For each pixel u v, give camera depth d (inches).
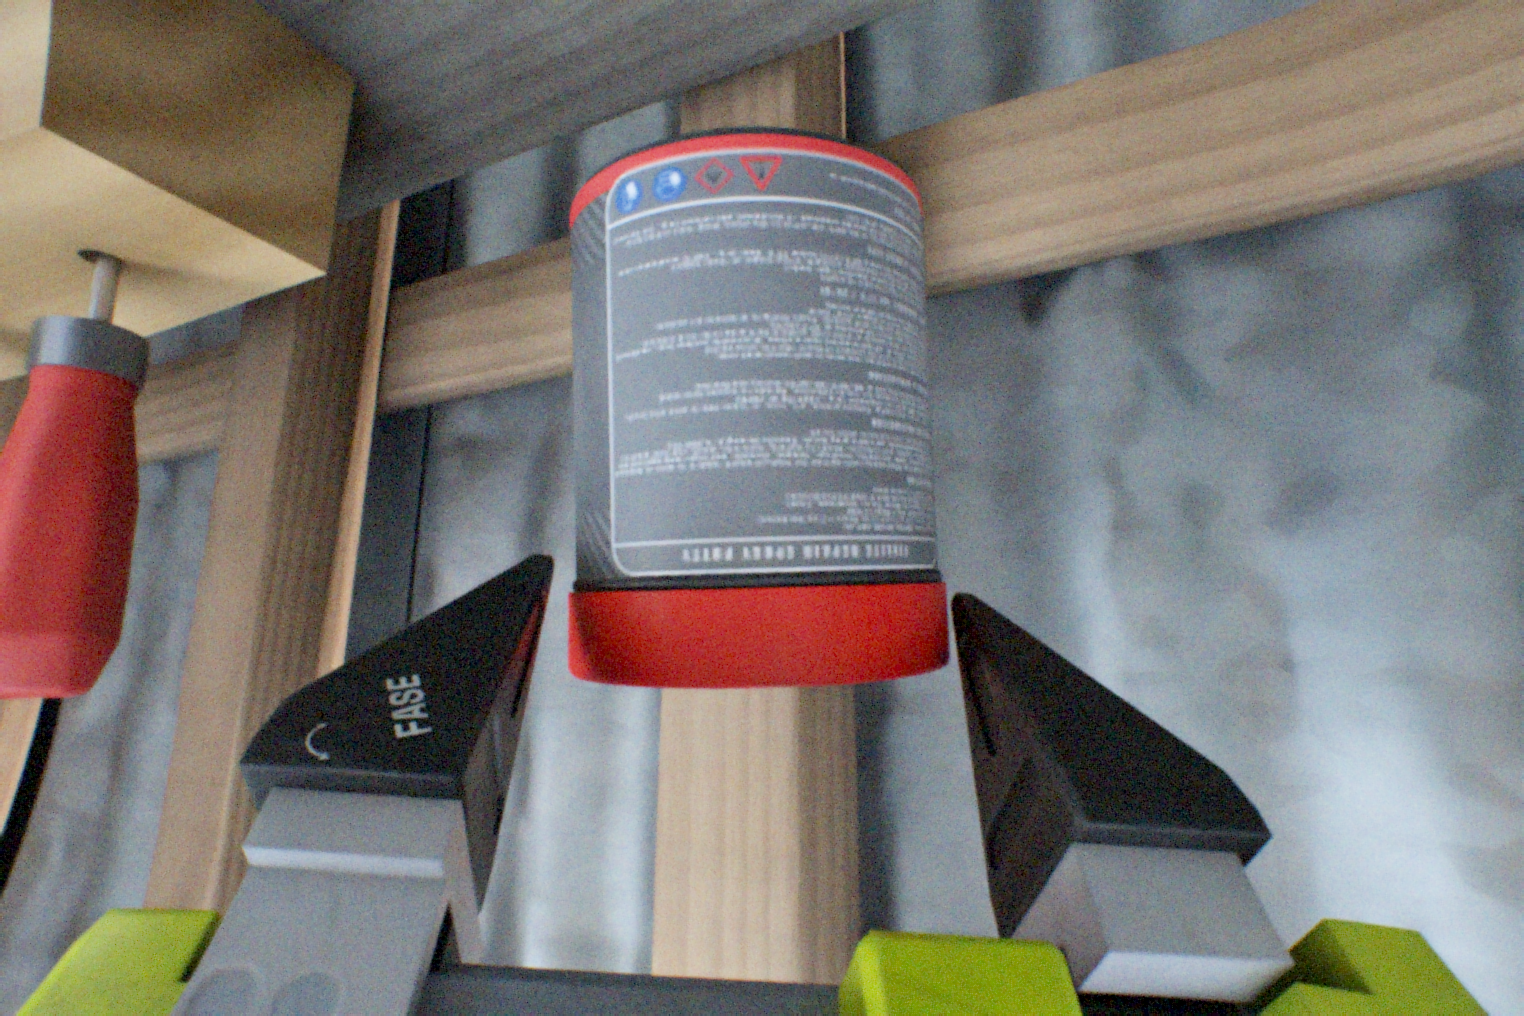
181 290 10.30
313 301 14.95
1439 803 8.42
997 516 11.51
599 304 5.91
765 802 8.74
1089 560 10.40
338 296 15.43
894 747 10.95
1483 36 8.97
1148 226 10.12
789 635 5.19
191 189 8.53
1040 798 4.61
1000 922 4.97
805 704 8.99
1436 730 8.50
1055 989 3.42
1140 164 10.25
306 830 3.79
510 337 14.77
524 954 12.98
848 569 5.39
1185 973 3.93
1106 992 4.05
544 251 14.83
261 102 9.32
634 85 10.61
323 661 14.45
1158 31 11.84
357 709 4.25
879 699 11.17
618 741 13.60
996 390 11.89
